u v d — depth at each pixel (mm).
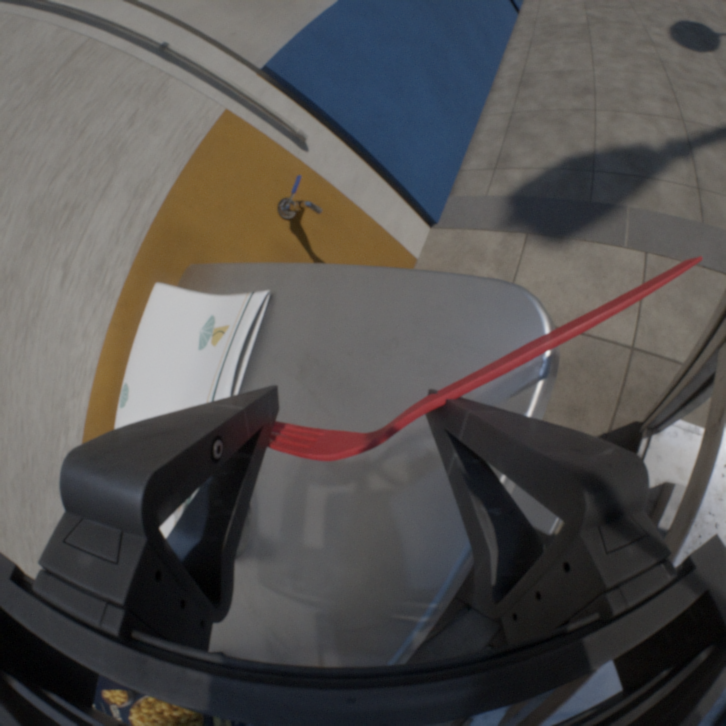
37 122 288
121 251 562
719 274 487
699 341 195
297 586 185
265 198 762
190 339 391
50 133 328
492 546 71
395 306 200
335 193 896
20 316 418
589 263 779
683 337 556
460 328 167
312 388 228
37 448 487
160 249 625
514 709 369
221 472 83
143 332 400
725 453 93
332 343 228
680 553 94
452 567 131
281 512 214
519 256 939
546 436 64
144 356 389
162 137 529
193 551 64
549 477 52
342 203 923
